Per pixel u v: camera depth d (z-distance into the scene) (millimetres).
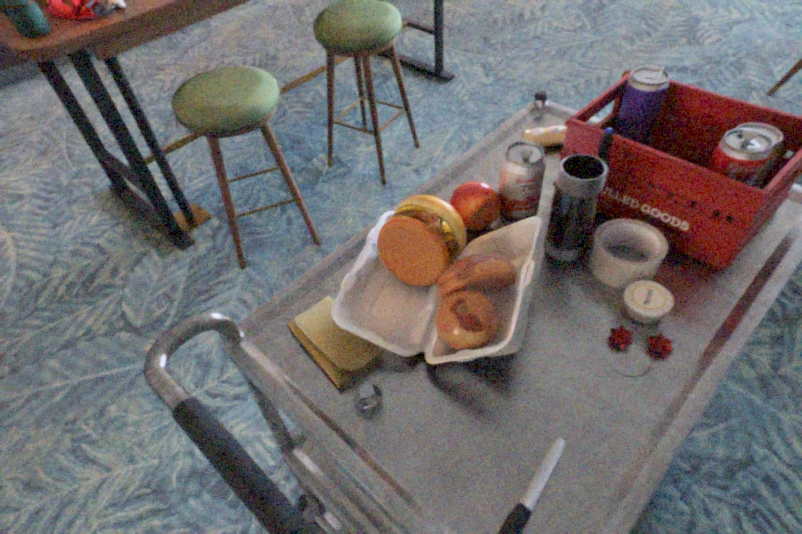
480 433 626
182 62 3339
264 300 1986
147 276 2112
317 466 964
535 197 819
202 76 1809
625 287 753
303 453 981
